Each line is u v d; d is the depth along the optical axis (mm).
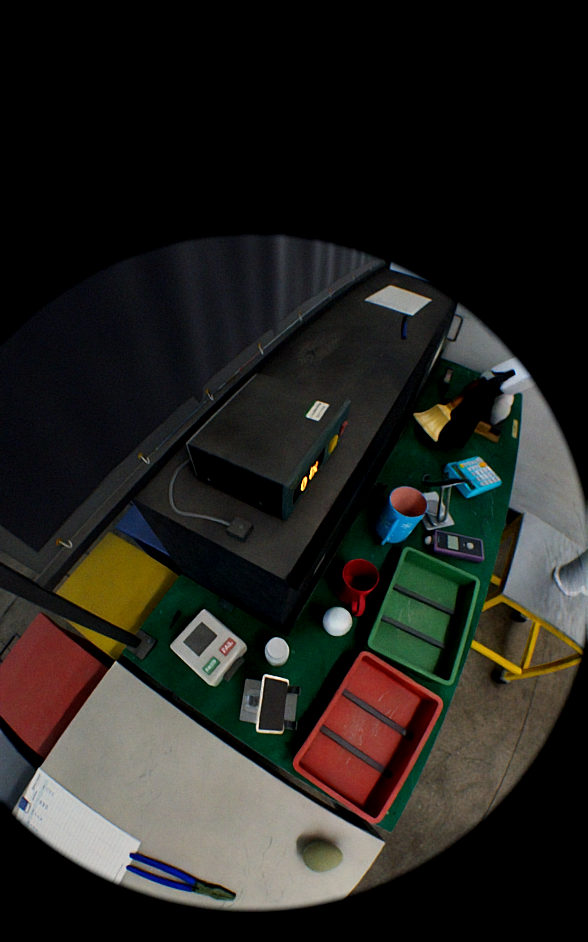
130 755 616
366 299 754
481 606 698
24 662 928
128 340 330
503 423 918
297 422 418
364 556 776
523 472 1344
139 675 729
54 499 360
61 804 571
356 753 578
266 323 543
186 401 476
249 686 660
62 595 1034
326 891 478
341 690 596
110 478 421
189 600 758
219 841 537
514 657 1323
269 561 422
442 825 1058
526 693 1246
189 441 419
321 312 687
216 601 752
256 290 468
